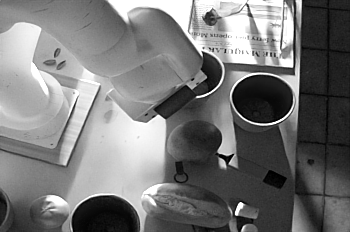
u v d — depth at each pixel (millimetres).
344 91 2004
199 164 988
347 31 2087
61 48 1103
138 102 867
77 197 1004
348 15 2110
